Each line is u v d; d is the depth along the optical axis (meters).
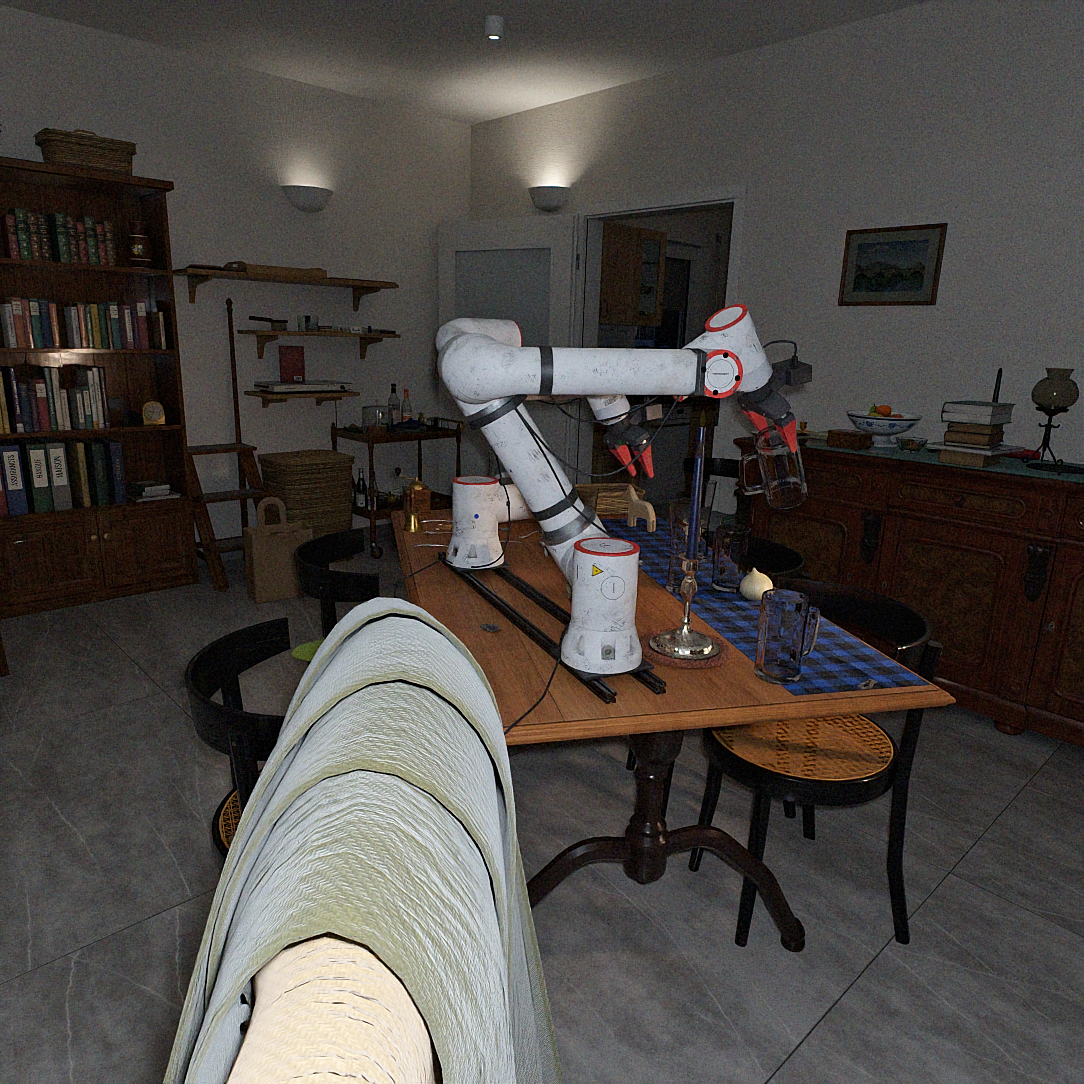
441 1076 0.307
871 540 3.053
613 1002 1.638
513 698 1.319
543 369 1.242
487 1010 0.280
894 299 3.362
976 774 2.560
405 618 0.465
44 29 3.542
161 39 3.779
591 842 1.599
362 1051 0.211
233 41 3.776
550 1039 0.509
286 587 3.996
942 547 2.907
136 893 1.909
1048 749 2.735
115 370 3.989
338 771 0.315
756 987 1.688
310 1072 0.199
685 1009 1.627
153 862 2.021
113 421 4.031
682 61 3.859
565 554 1.466
